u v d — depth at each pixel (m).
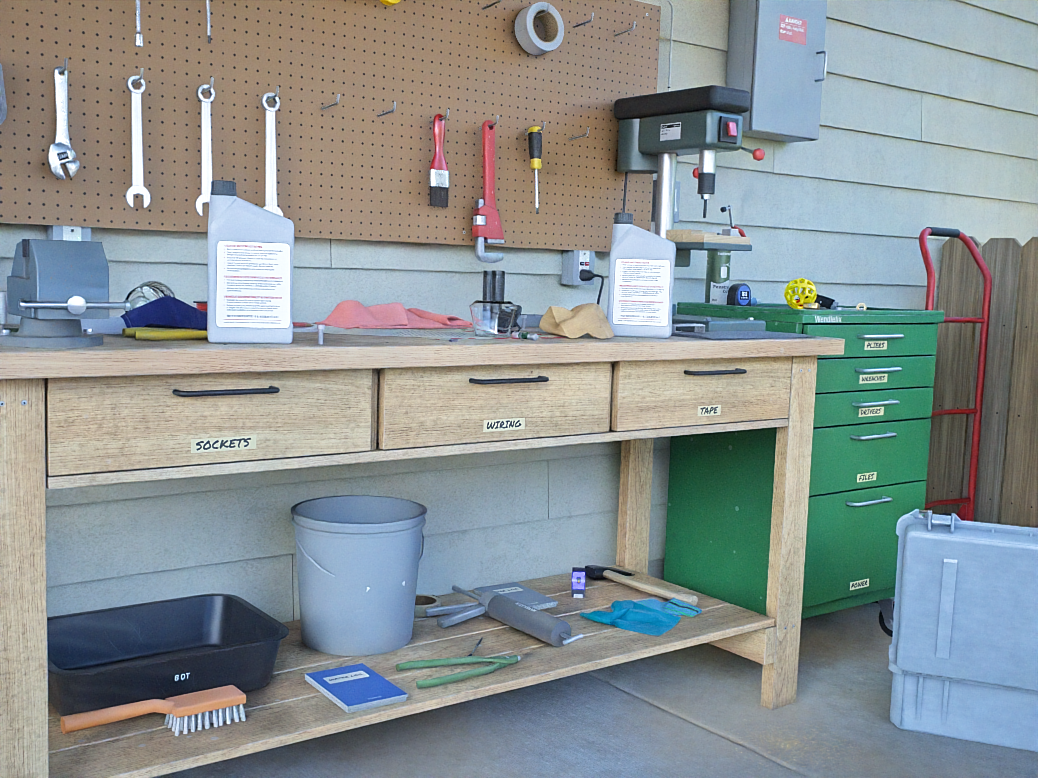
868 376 3.034
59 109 2.106
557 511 3.070
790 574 2.703
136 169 2.198
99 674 1.932
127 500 2.371
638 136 2.870
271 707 2.054
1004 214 4.242
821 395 2.924
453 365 1.996
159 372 1.681
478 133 2.721
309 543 2.326
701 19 3.201
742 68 3.223
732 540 3.064
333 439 1.926
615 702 2.735
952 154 4.005
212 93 2.277
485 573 2.947
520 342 2.113
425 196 2.651
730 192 3.348
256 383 1.831
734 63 3.247
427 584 2.841
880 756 2.476
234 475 2.499
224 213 1.823
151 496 2.390
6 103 2.091
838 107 3.598
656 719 2.639
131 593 2.395
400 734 2.506
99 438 1.690
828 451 2.966
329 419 1.918
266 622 2.223
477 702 2.705
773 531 2.691
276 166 2.421
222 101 2.335
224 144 2.347
